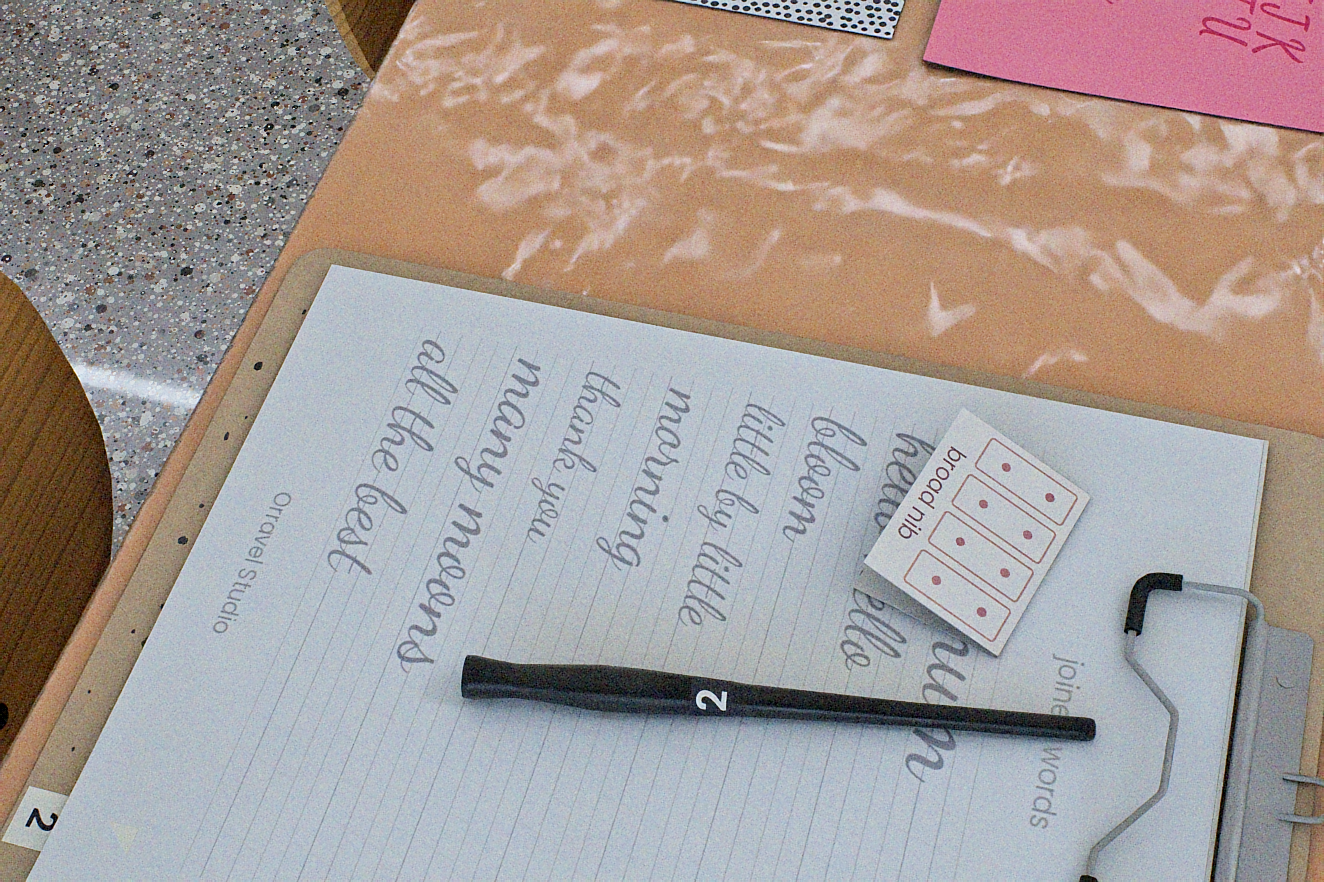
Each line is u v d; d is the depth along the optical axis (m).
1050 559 0.565
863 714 0.534
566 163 0.676
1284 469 0.583
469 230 0.661
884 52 0.698
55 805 0.543
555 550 0.578
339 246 0.660
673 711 0.538
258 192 1.714
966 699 0.542
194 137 1.758
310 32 1.828
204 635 0.569
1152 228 0.644
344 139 0.689
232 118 1.769
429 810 0.533
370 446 0.604
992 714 0.532
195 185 1.724
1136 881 0.509
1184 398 0.604
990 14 0.703
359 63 0.859
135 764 0.546
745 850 0.521
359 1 0.837
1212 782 0.524
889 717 0.533
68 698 0.566
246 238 1.684
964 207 0.654
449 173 0.677
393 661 0.560
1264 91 0.674
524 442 0.602
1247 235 0.640
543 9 0.722
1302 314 0.620
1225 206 0.647
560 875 0.520
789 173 0.667
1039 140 0.669
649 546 0.577
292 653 0.564
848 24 0.706
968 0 0.706
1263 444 0.585
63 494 0.726
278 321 0.639
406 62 0.710
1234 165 0.658
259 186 1.718
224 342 1.619
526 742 0.543
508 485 0.593
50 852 0.531
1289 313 0.620
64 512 0.728
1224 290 0.627
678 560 0.574
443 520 0.587
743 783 0.532
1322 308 0.621
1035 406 0.598
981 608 0.553
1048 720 0.530
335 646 0.564
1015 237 0.645
